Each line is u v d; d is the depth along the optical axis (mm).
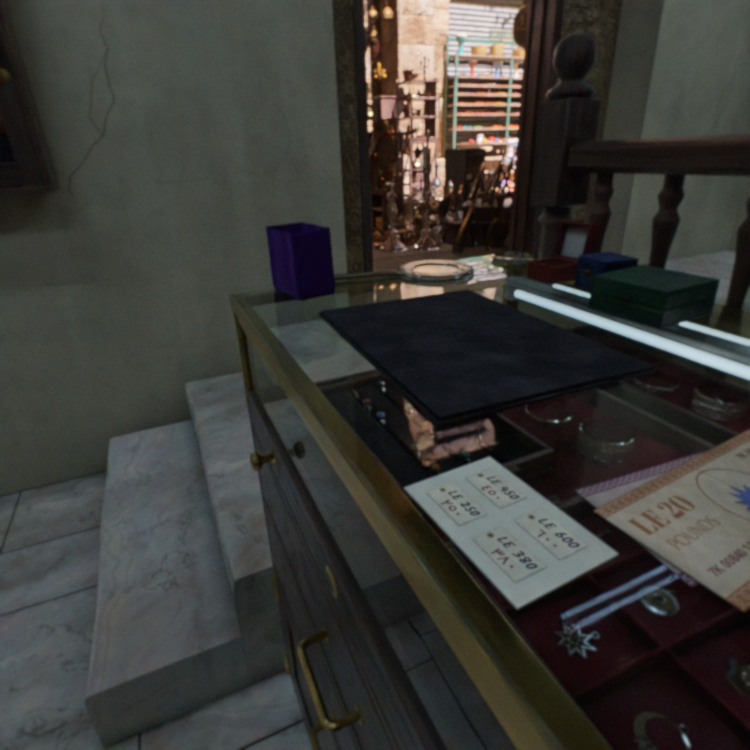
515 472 540
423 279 699
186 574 1202
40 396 1707
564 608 405
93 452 1851
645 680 348
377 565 418
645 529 235
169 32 1492
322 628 519
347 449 357
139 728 1017
